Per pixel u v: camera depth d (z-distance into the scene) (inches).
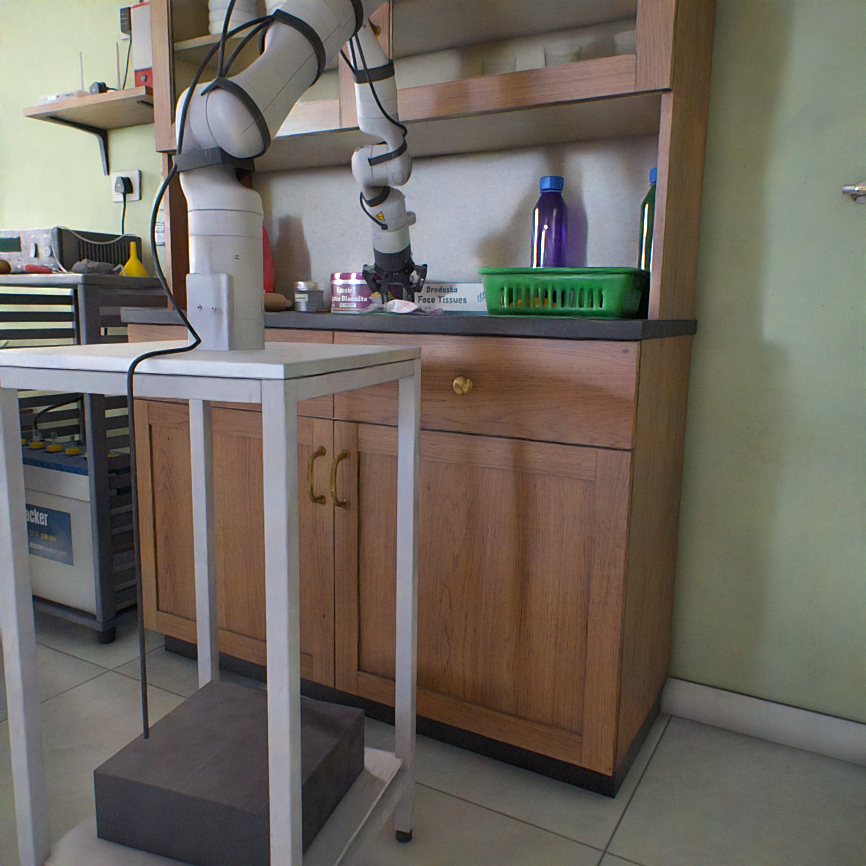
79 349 36.52
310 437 59.95
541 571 51.91
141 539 71.65
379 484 57.64
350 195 73.86
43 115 83.62
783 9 54.47
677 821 51.47
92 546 75.15
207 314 37.51
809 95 54.38
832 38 53.24
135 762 40.49
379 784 45.40
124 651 75.31
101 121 85.93
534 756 56.44
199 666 52.06
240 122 35.68
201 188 36.63
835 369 55.85
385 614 58.98
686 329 56.71
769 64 55.36
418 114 55.94
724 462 60.56
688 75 51.01
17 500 35.64
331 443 58.99
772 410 58.32
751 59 55.89
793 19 54.25
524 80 51.68
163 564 71.05
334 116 59.55
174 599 70.93
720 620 62.35
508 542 52.86
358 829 41.66
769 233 56.81
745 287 58.12
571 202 63.25
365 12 43.22
